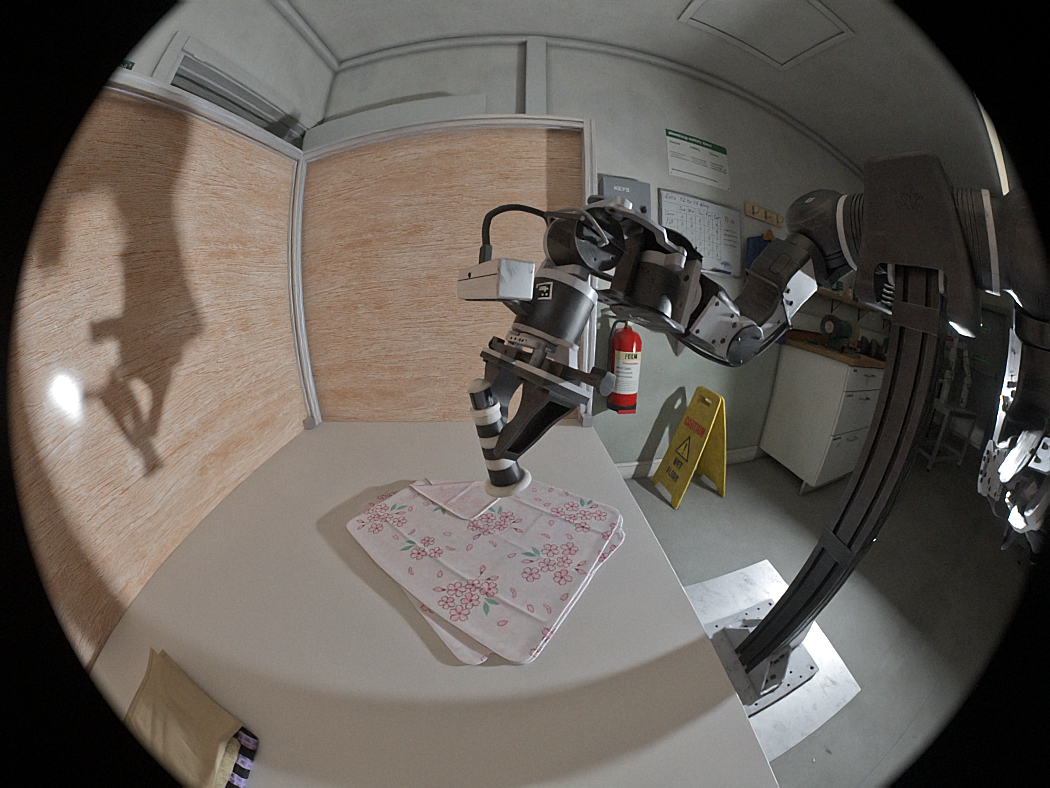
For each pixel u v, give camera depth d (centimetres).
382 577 30.9
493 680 19.9
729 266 138.0
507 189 61.4
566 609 28.4
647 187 117.2
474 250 65.6
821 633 29.4
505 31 80.4
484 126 54.2
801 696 19.3
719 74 89.9
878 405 18.3
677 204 125.9
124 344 14.7
